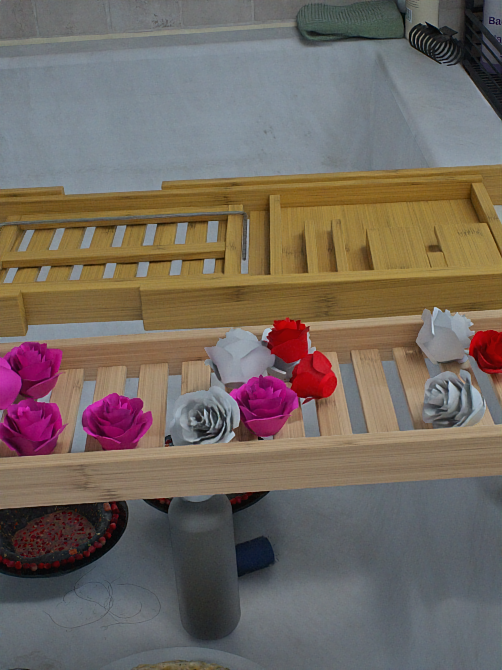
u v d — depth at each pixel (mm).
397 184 1001
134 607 1184
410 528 1105
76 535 1243
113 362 786
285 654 1112
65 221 989
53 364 762
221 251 925
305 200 1010
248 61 1575
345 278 831
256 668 1085
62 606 1192
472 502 926
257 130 1593
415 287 831
